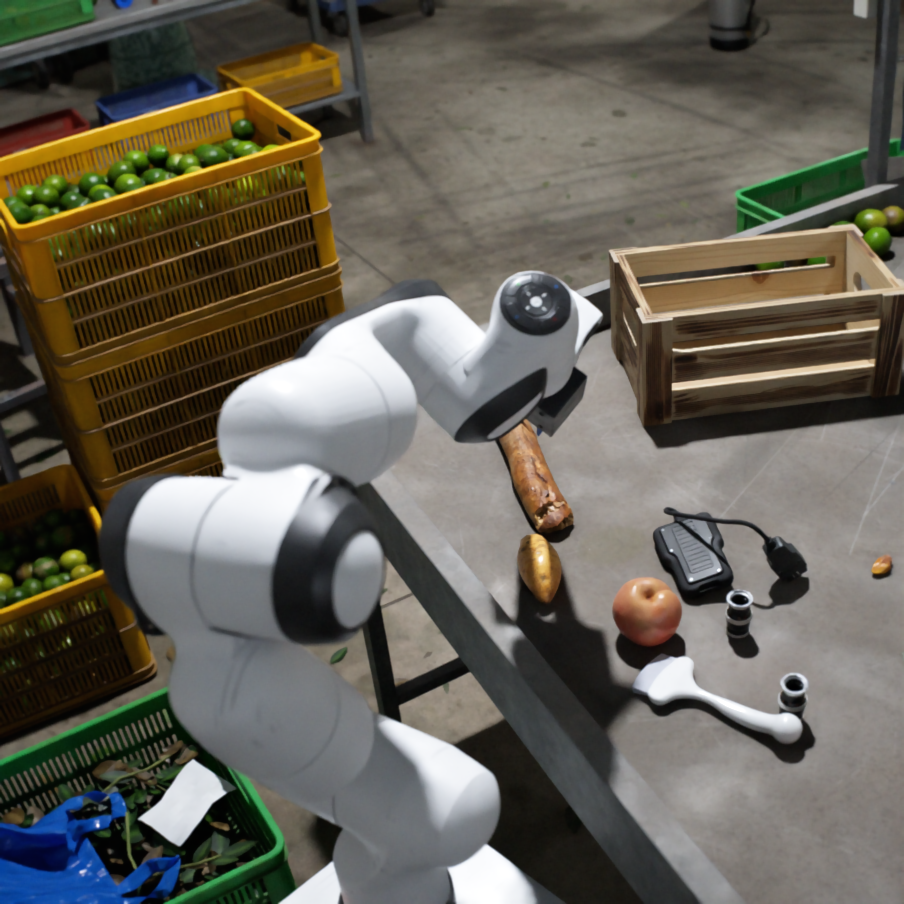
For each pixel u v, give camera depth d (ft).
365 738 3.180
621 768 3.918
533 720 4.349
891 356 5.744
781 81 16.306
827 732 4.228
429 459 5.814
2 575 7.964
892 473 5.388
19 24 12.728
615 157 14.507
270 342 8.037
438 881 3.804
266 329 7.970
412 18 20.397
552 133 15.329
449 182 14.321
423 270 12.507
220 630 2.842
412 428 3.222
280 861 5.666
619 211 13.246
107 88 18.969
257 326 7.928
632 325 6.049
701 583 4.820
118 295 8.071
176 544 2.728
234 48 20.003
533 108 16.147
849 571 4.896
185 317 7.620
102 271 7.185
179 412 8.619
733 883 3.766
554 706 4.169
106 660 7.764
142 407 7.805
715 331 5.603
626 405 6.029
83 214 6.943
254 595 2.661
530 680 4.280
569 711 4.143
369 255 12.915
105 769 6.447
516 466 5.505
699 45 17.868
